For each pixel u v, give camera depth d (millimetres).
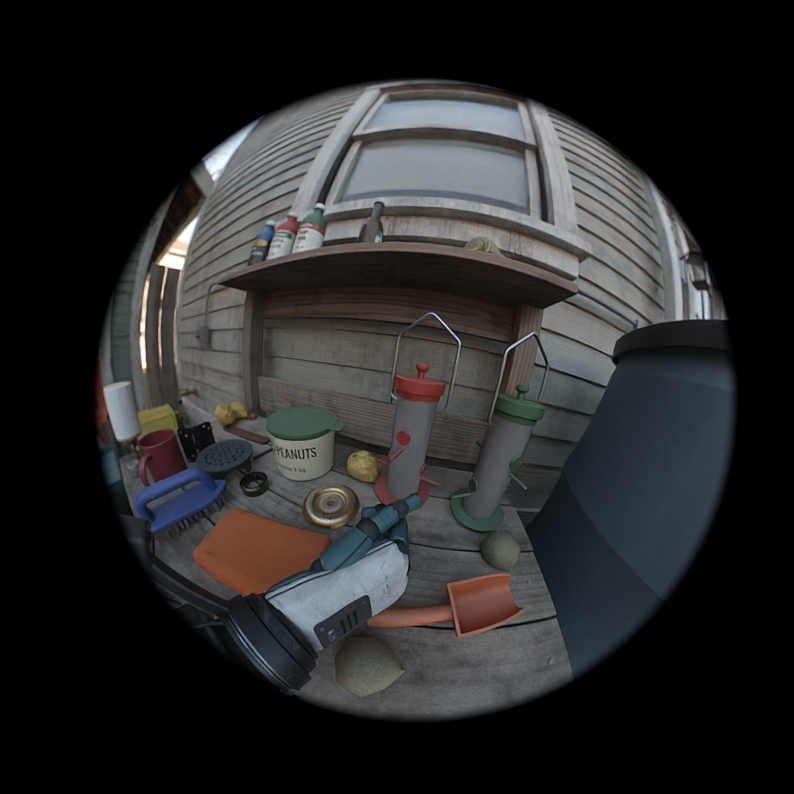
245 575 79
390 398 521
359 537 98
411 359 486
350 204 326
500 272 233
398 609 109
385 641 82
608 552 105
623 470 140
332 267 291
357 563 82
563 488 266
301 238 276
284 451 255
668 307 222
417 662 62
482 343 448
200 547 72
